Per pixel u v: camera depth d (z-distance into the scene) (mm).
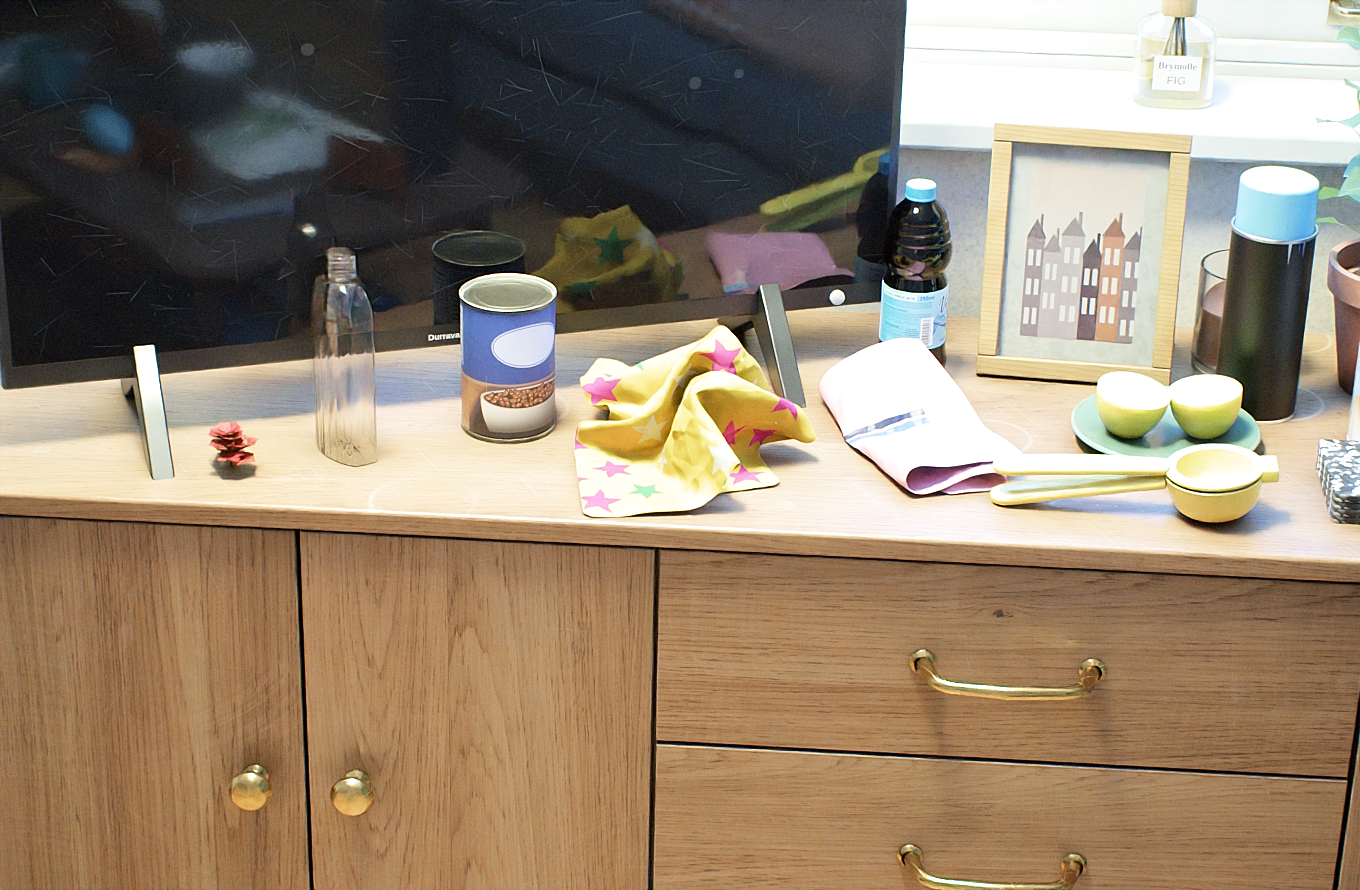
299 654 2243
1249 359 2328
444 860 2315
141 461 2246
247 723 2272
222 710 2269
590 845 2299
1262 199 2274
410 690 2249
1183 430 2301
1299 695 2198
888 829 2274
